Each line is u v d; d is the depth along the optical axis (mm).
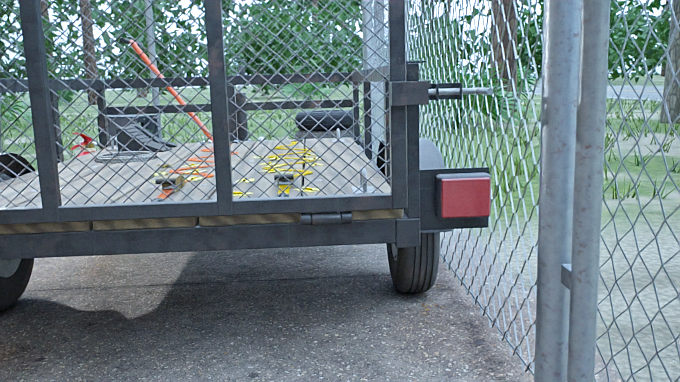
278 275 2145
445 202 1275
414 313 1762
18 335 1690
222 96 1179
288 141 2653
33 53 1149
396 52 1181
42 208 1198
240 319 1756
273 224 1262
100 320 1781
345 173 1697
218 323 1732
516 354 1484
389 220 1272
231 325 1715
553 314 1089
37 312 1860
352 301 1872
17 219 1200
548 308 1092
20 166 1997
